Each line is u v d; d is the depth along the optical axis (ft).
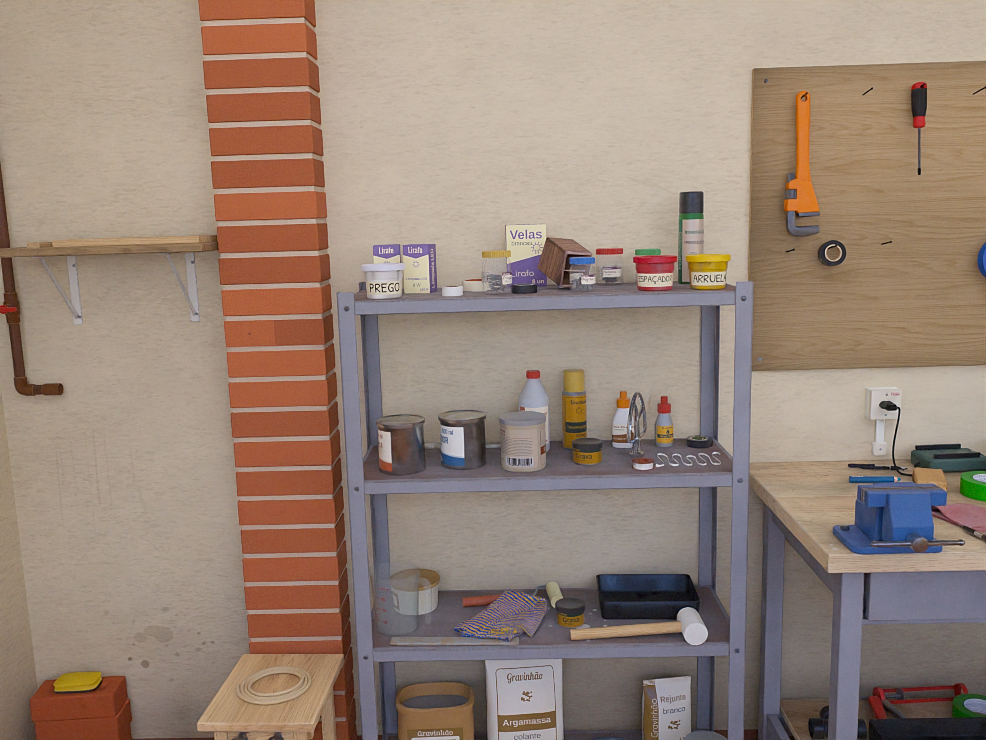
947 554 5.507
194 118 7.226
